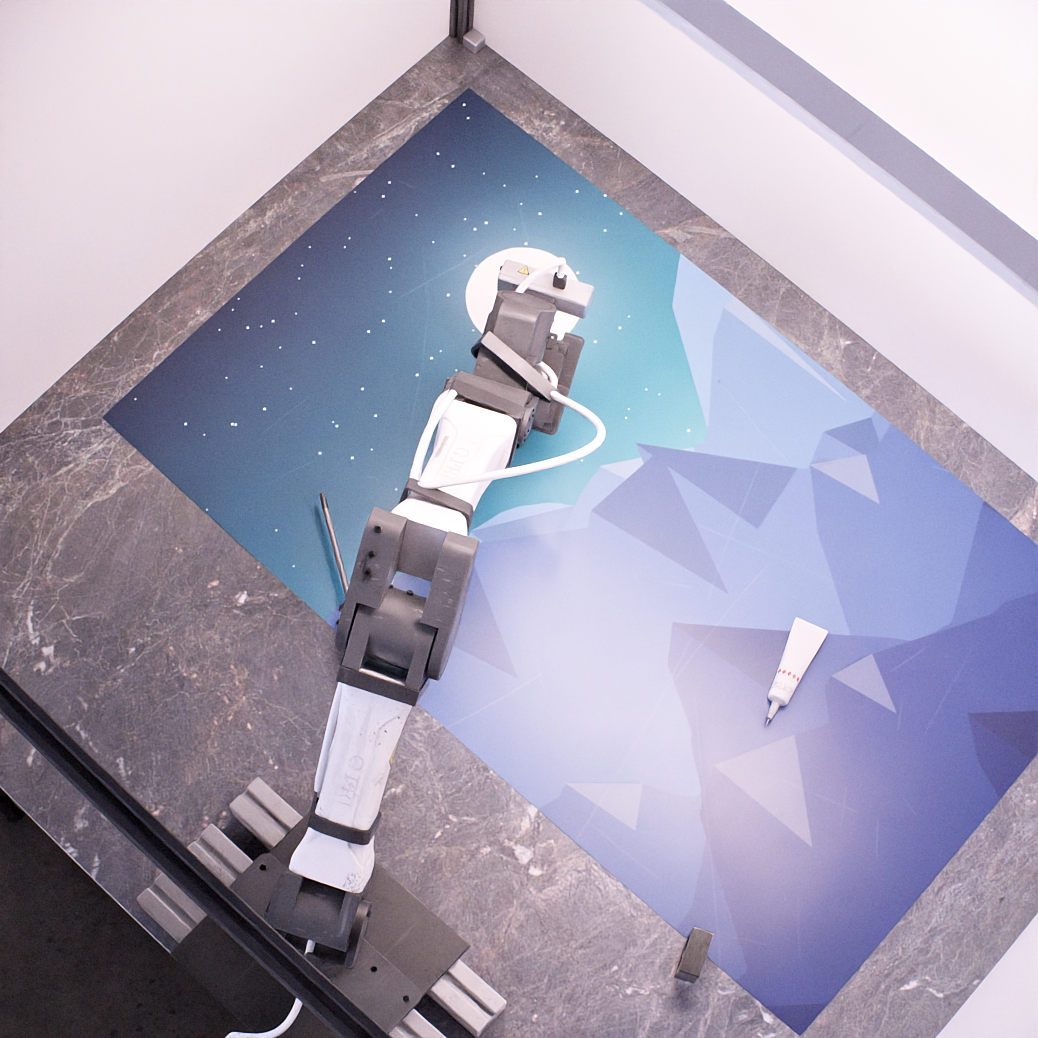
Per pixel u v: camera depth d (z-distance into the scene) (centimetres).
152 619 203.3
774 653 205.2
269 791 193.3
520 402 184.1
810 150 199.3
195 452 210.1
